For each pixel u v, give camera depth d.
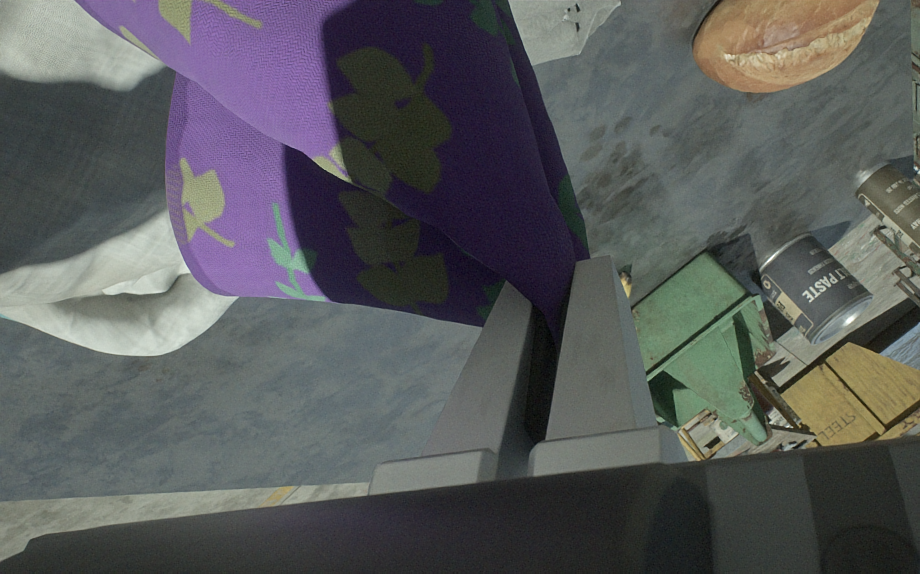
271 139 0.161
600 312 0.116
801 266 1.187
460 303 0.147
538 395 0.113
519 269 0.123
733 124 0.799
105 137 0.393
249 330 0.611
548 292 0.123
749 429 1.142
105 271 0.447
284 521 0.056
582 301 0.120
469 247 0.123
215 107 0.168
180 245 0.171
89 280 0.451
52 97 0.367
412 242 0.149
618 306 0.117
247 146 0.162
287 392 0.718
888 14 0.802
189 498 2.775
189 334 0.488
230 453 0.747
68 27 0.348
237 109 0.140
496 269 0.122
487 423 0.106
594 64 0.593
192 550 0.054
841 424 7.609
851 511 0.057
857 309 1.210
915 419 7.290
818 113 0.896
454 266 0.146
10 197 0.382
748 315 1.182
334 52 0.128
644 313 1.033
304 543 0.051
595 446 0.091
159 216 0.439
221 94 0.141
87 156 0.391
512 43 0.168
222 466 0.758
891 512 0.056
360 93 0.127
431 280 0.148
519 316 0.123
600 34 0.570
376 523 0.050
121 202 0.401
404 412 0.899
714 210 0.947
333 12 0.130
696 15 0.618
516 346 0.117
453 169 0.125
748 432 1.320
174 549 0.055
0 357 0.489
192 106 0.170
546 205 0.128
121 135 0.397
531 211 0.127
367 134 0.126
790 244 1.203
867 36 0.813
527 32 0.488
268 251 0.161
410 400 0.883
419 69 0.129
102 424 0.600
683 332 1.006
